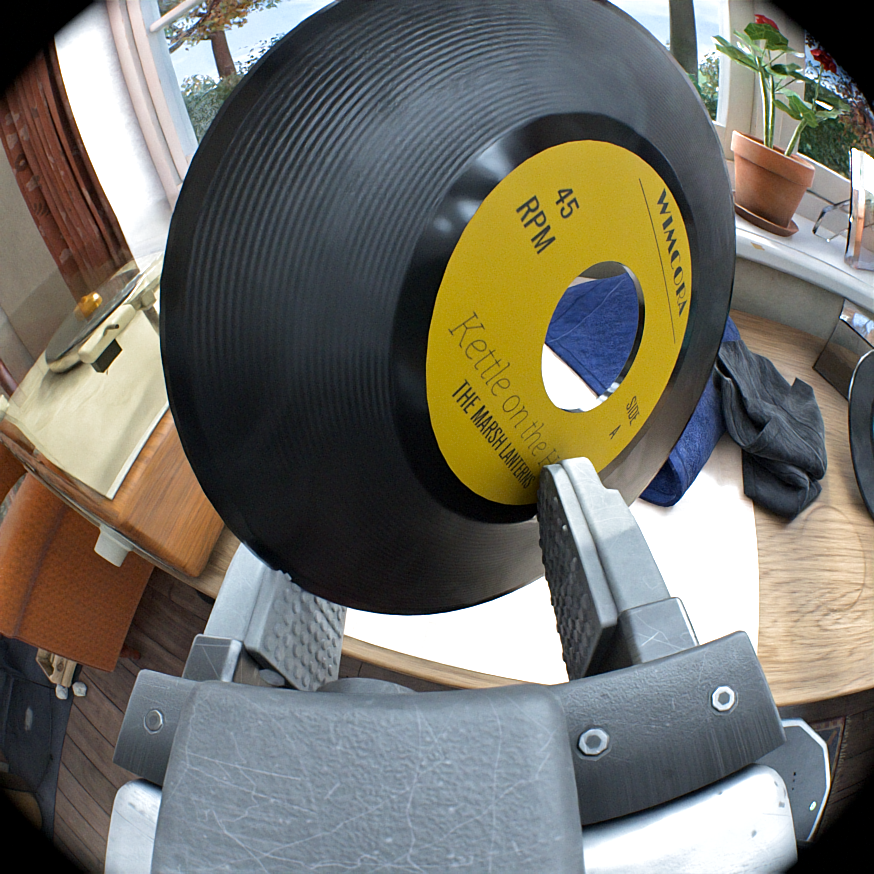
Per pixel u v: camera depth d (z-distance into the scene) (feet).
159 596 3.411
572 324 1.128
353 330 0.190
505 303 0.226
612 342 1.042
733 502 0.758
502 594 0.414
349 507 0.245
